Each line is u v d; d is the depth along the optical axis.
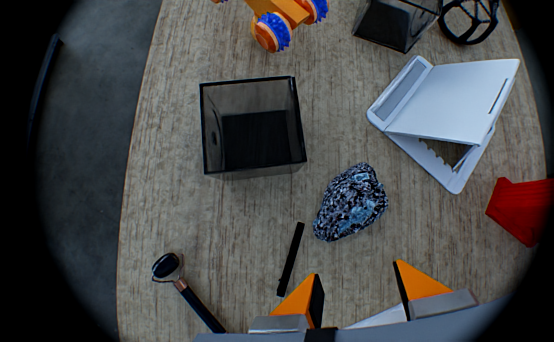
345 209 0.226
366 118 0.276
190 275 0.226
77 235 1.051
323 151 0.264
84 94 1.203
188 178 0.246
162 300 0.218
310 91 0.277
